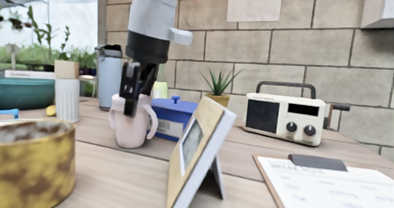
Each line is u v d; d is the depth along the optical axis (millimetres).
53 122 228
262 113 472
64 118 466
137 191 220
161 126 405
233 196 223
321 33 933
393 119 875
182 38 259
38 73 795
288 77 998
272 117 458
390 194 241
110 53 615
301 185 248
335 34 915
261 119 474
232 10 1053
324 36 930
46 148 169
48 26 1910
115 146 346
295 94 995
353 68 905
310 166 303
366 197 230
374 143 907
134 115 310
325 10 919
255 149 381
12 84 521
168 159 308
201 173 174
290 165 306
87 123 483
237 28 1056
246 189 239
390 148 889
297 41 969
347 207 209
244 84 1073
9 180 154
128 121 324
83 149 325
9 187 155
